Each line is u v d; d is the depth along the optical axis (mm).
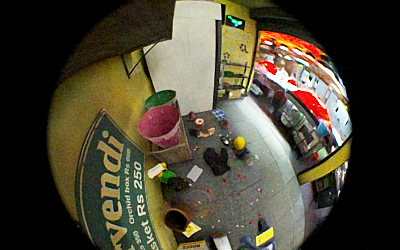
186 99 865
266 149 1382
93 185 69
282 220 508
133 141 304
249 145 1461
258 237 187
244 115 1926
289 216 489
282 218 536
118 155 196
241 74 1664
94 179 79
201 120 715
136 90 392
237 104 2185
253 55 1313
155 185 396
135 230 101
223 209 363
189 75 663
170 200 310
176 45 415
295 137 1366
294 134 1462
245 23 589
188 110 991
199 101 928
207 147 600
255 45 1054
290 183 894
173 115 434
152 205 281
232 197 400
